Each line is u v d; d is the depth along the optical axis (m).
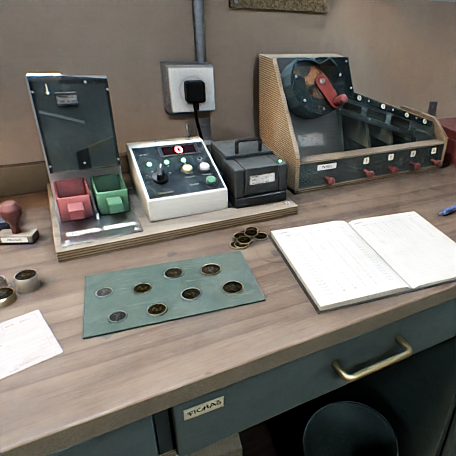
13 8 0.687
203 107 0.862
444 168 1.058
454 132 1.058
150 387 0.436
